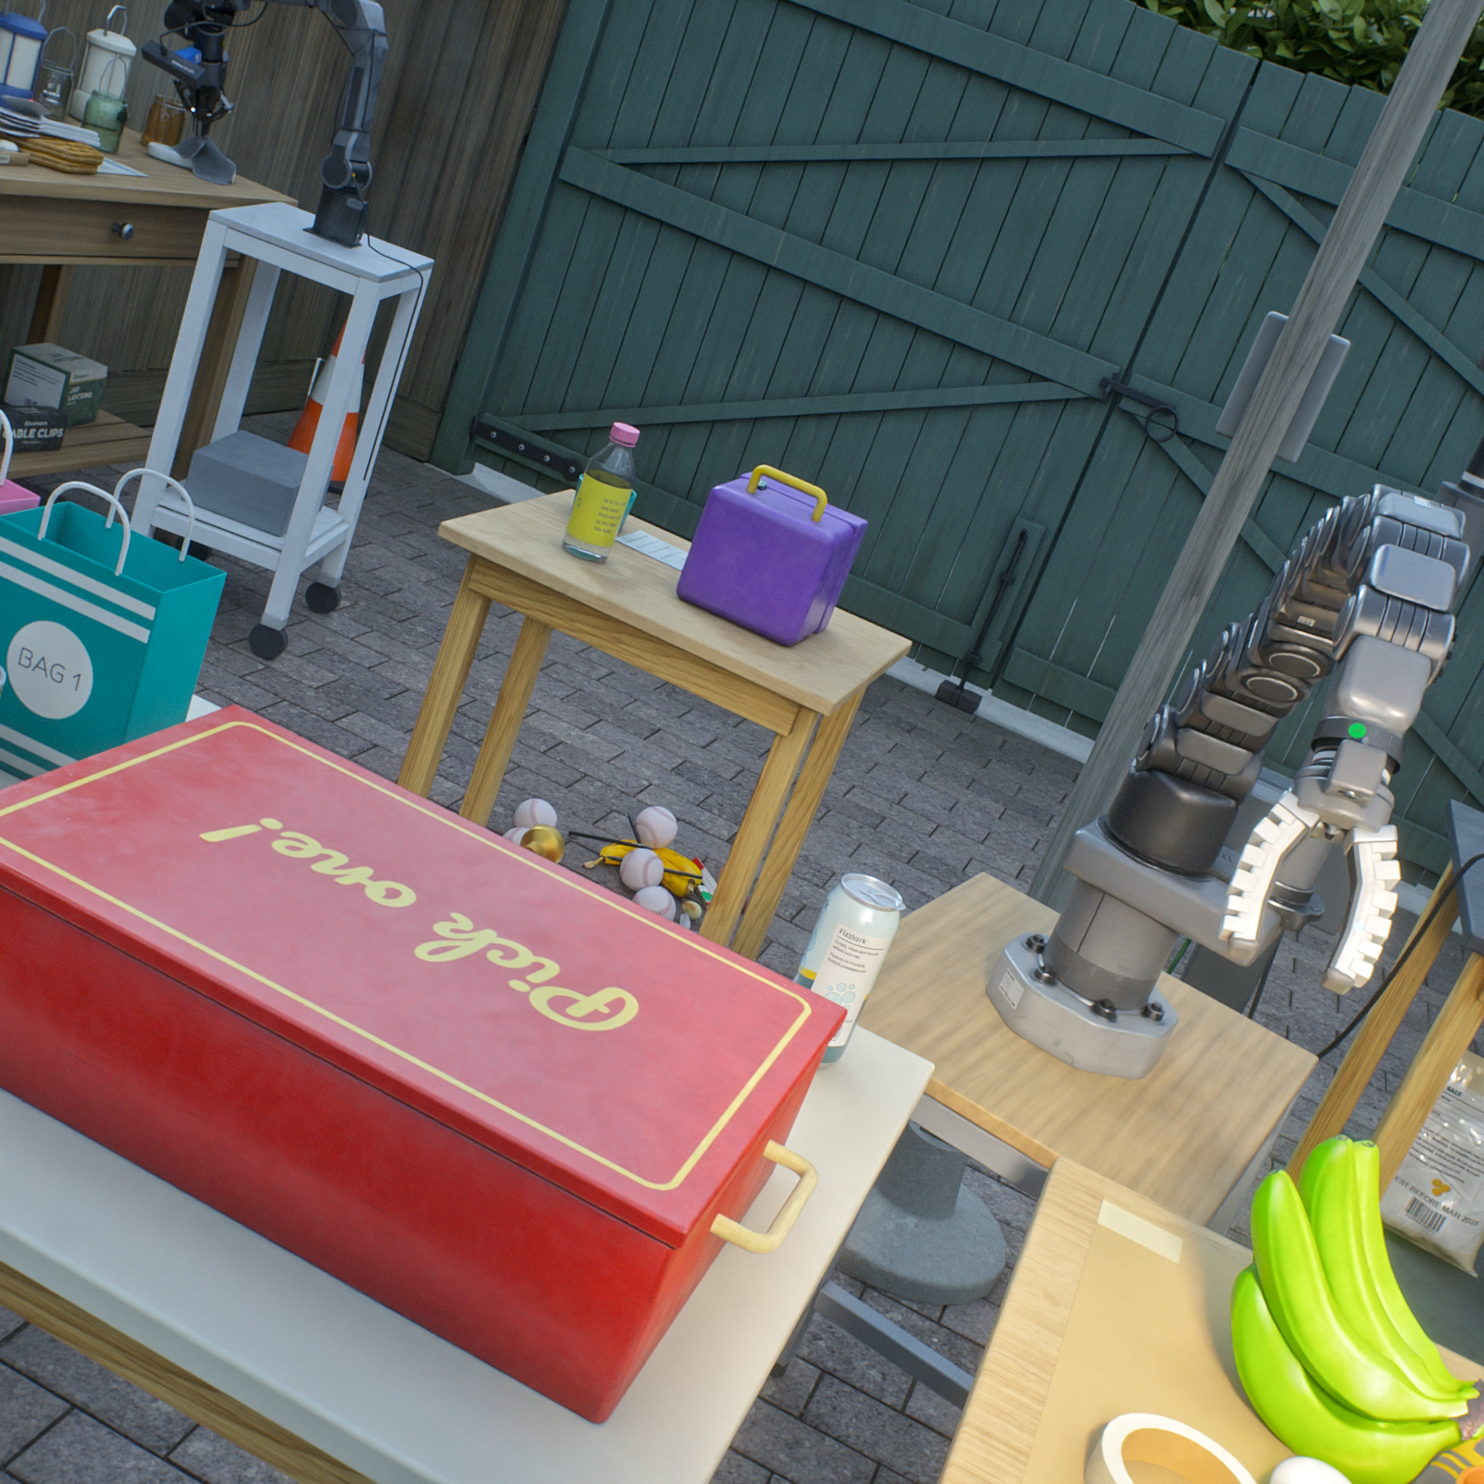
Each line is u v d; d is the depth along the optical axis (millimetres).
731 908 2578
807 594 2518
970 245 4631
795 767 2519
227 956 925
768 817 2532
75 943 929
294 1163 915
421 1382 878
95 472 4150
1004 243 4604
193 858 1002
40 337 3873
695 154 4779
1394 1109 2250
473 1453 848
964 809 4121
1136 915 1575
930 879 3670
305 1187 916
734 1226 951
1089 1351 1128
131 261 3368
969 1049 1549
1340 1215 1109
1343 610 981
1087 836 1576
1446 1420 1068
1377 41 9677
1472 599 4435
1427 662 956
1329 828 946
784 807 3750
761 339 4851
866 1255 2346
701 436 4960
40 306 3857
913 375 4745
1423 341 4349
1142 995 1612
